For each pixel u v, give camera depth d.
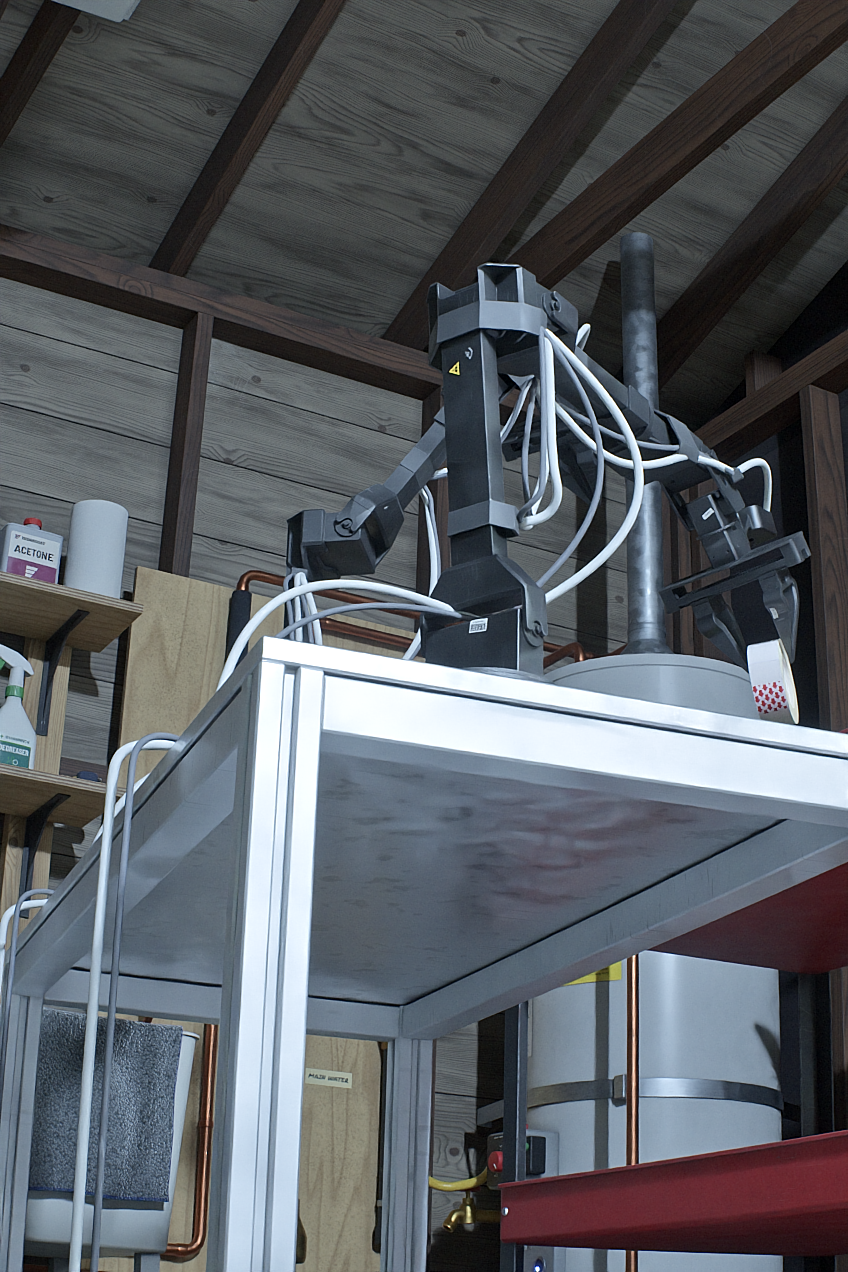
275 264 4.228
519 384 2.000
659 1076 3.239
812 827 1.304
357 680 1.107
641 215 4.230
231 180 3.833
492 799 1.319
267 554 3.965
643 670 3.549
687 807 1.325
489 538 1.426
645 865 1.472
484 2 3.709
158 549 3.835
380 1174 3.457
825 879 1.781
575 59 3.851
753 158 4.122
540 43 3.808
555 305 1.526
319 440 4.134
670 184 3.623
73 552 3.485
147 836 1.316
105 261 3.898
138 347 3.975
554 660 3.951
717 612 1.783
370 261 4.255
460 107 3.924
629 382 4.057
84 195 3.994
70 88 3.758
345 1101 3.507
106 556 3.479
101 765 3.514
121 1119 2.627
